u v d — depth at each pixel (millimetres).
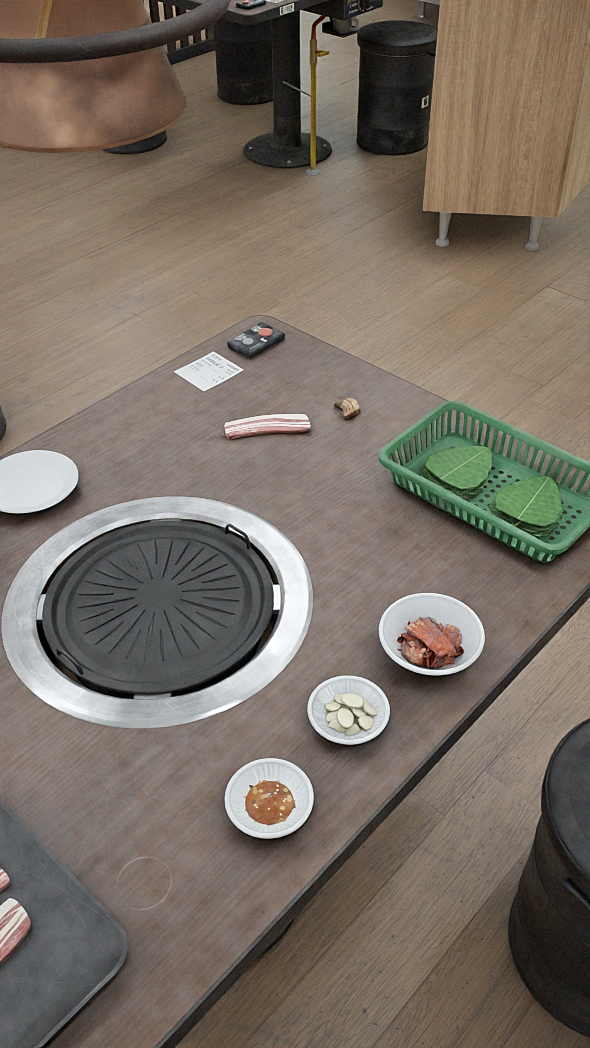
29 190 3825
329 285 3239
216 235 3518
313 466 1410
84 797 1012
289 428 1465
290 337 1670
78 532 1309
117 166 3987
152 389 1559
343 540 1294
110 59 722
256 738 1064
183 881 943
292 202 3715
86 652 1161
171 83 777
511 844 1739
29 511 1319
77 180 3889
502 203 3297
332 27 3791
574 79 2994
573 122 3084
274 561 1265
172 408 1520
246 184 3842
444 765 1862
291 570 1251
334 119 4344
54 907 919
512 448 1436
